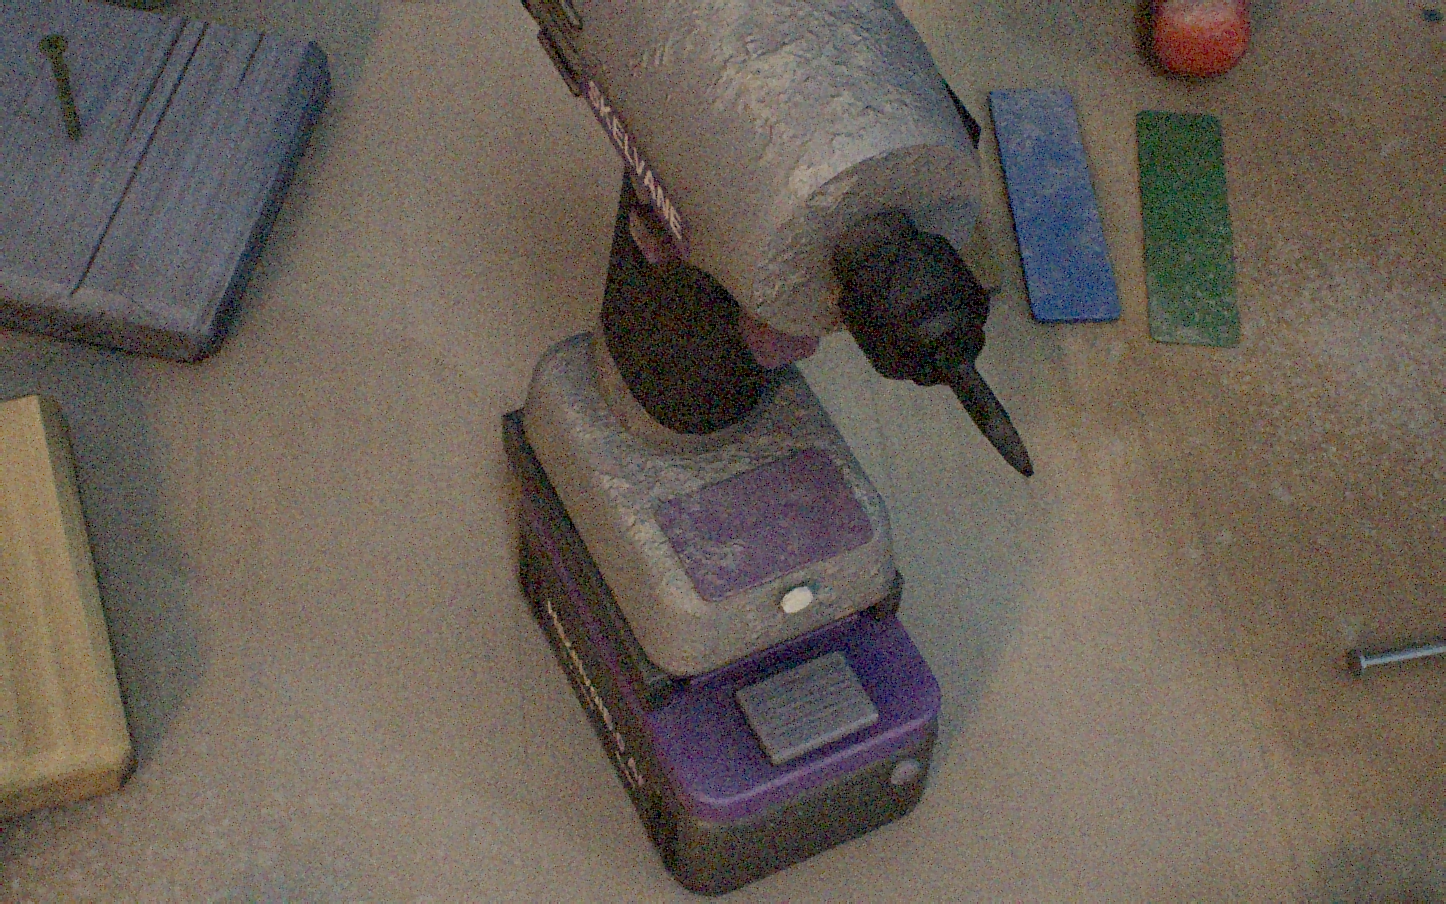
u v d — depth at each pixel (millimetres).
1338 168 771
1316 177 768
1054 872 614
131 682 636
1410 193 766
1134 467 694
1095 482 690
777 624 561
